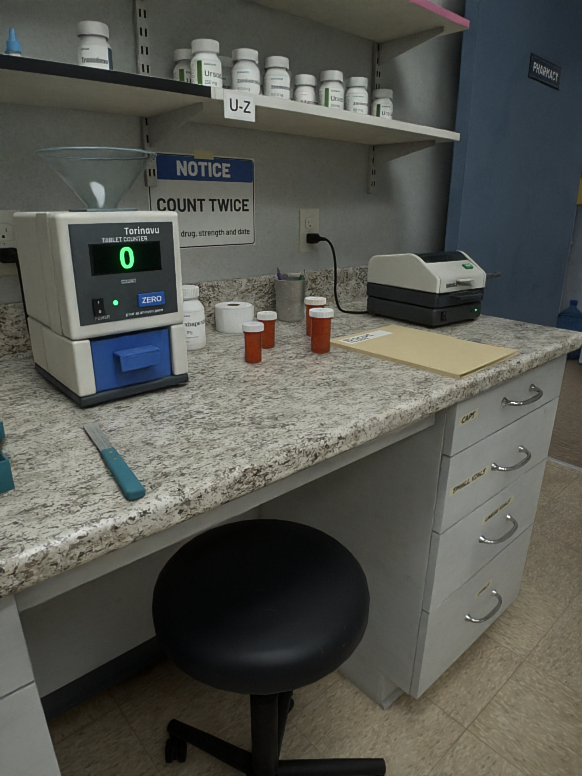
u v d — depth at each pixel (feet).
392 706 4.073
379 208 4.981
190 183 3.591
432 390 2.542
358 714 4.006
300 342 3.420
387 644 3.830
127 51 3.077
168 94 2.562
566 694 4.143
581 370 12.799
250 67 3.112
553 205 6.234
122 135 3.197
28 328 2.773
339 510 3.921
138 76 2.389
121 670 4.292
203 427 2.099
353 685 4.264
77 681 4.016
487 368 2.898
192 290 3.107
